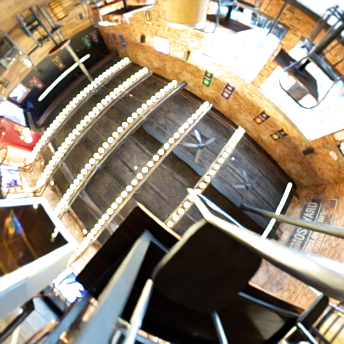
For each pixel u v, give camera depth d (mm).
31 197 3048
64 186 5066
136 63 6880
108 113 5968
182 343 331
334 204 2552
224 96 5000
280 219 2452
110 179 5184
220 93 5027
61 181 5113
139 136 5609
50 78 4974
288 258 61
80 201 4905
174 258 306
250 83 3516
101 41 5922
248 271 292
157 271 294
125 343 81
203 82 5119
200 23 642
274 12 1121
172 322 414
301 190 4827
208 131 5830
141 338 218
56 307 449
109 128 5770
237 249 312
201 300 268
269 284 2924
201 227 328
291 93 686
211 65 3996
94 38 5314
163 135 5676
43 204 512
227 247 314
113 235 540
